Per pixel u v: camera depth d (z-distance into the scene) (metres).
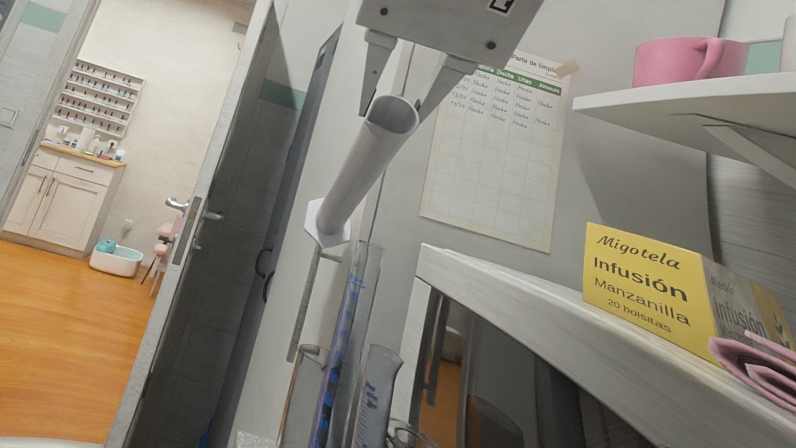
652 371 0.279
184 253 1.107
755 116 0.513
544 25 0.706
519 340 0.359
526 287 0.374
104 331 2.606
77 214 3.755
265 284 1.181
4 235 3.683
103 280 3.415
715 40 0.559
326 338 0.592
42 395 1.964
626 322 0.387
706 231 0.671
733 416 0.257
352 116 0.816
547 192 0.649
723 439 0.259
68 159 3.823
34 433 1.790
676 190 0.679
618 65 0.711
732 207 0.674
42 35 1.960
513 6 0.322
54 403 1.934
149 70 4.461
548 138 0.666
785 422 0.274
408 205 0.616
